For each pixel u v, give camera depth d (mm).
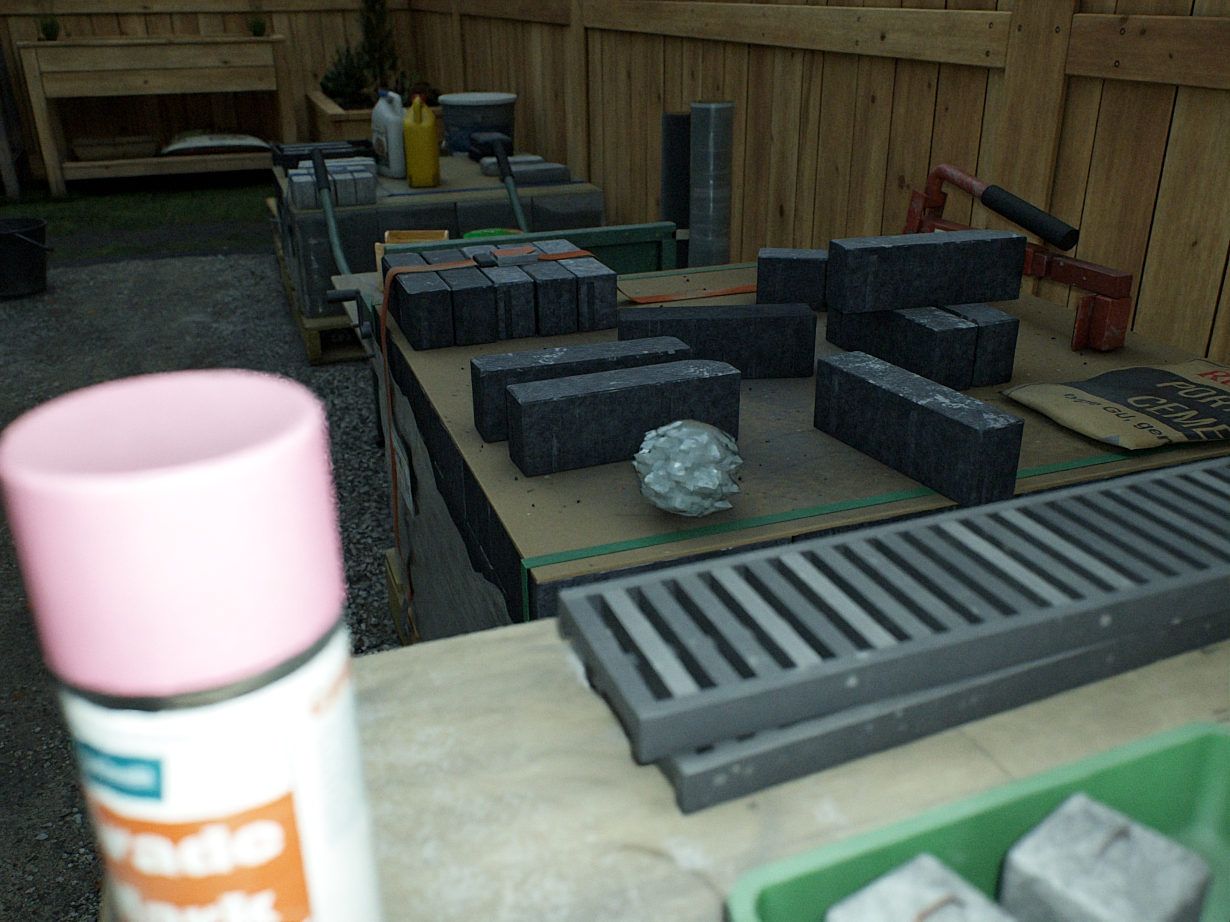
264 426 248
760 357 1342
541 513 1018
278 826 260
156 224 5292
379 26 6481
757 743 423
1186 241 1562
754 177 2782
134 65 5762
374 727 468
